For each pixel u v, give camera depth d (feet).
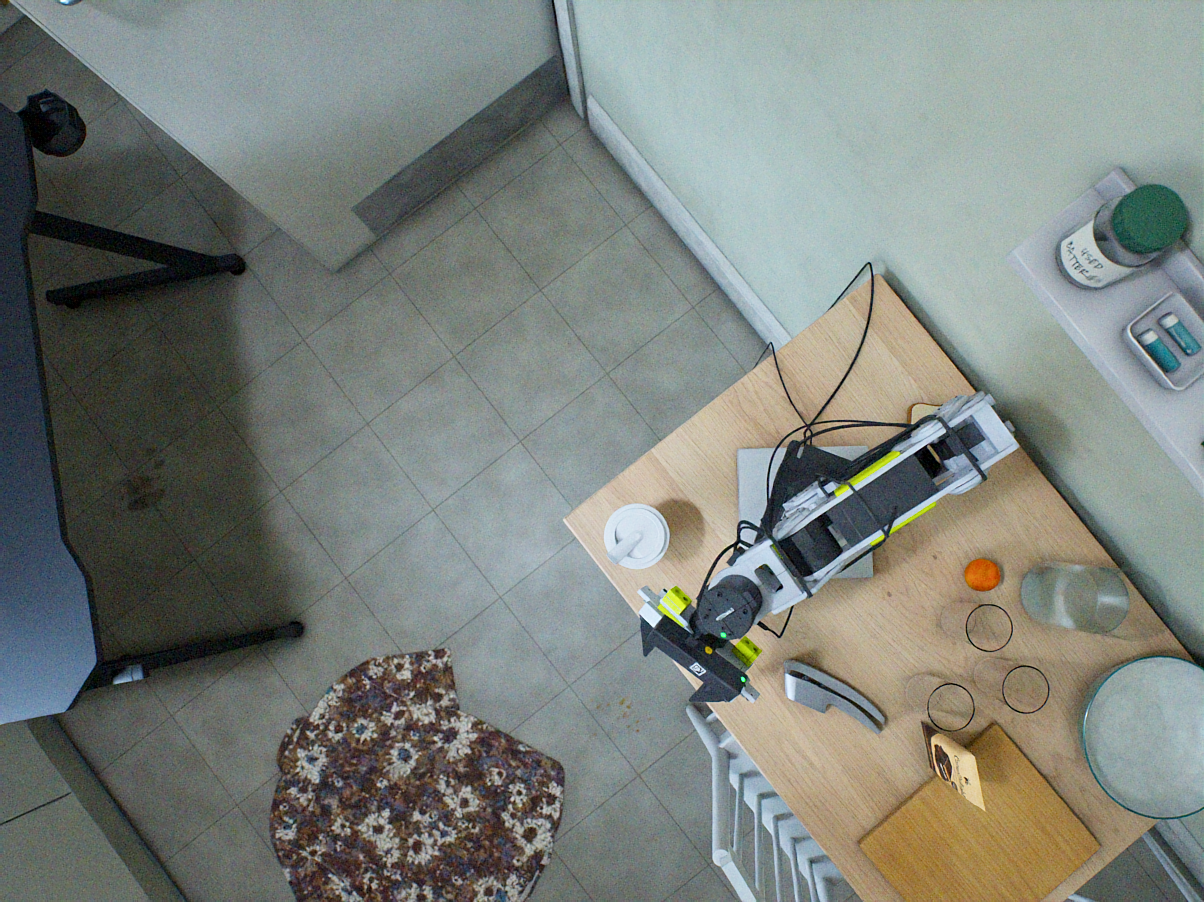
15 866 4.731
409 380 6.170
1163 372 2.276
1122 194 2.241
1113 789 3.479
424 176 5.897
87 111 6.303
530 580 6.075
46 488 3.670
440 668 6.019
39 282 6.213
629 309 6.209
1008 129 2.500
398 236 6.242
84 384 6.162
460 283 6.219
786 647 3.643
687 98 4.445
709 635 2.743
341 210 5.564
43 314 6.197
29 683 3.613
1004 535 3.678
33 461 3.678
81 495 6.107
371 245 6.237
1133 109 2.064
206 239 6.238
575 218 6.255
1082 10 1.994
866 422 2.739
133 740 5.990
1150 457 3.023
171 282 6.131
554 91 6.093
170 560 6.077
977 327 3.470
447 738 5.988
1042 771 3.610
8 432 3.686
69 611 3.634
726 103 4.074
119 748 5.986
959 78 2.531
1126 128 2.122
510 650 6.041
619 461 6.134
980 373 3.724
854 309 3.743
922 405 3.671
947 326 3.692
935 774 3.586
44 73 6.324
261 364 6.175
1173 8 1.791
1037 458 3.803
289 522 6.098
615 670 6.034
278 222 5.204
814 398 3.716
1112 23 1.948
